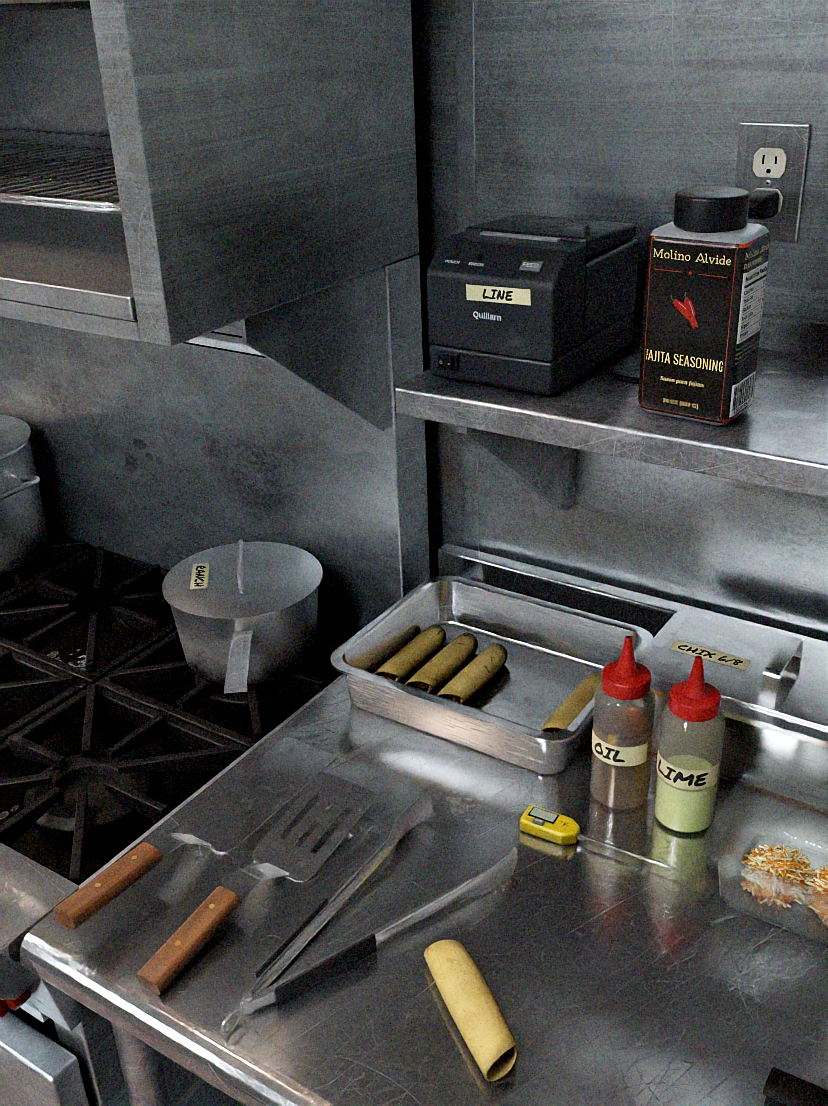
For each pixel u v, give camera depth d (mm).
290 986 974
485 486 1510
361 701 1352
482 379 1125
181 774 1414
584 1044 929
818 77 1086
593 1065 911
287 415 1508
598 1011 957
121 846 1300
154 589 1865
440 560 1564
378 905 1076
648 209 1233
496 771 1249
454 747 1290
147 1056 1157
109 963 1026
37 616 1667
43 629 1608
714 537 1349
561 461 1372
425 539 1540
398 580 1516
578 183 1266
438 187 1367
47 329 1717
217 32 1018
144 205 1002
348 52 1175
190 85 1006
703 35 1129
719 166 1172
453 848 1142
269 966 989
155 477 1715
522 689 1386
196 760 1336
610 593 1430
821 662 1224
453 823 1176
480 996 941
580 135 1242
